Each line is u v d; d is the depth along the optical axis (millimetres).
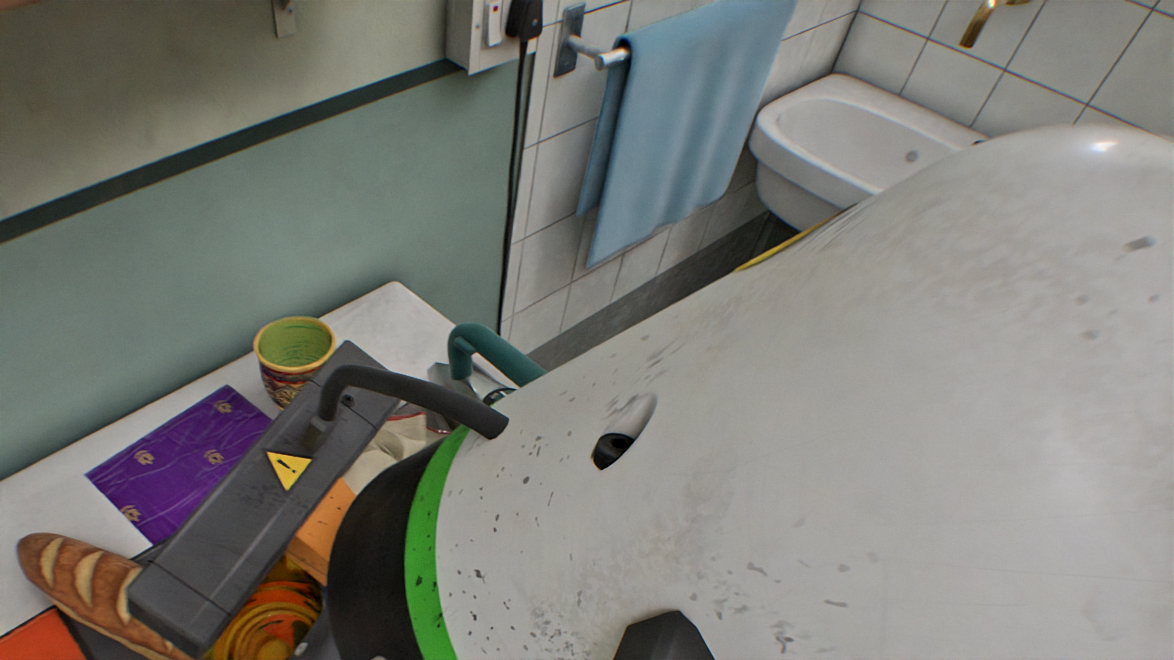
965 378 75
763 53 1044
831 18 1276
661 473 105
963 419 75
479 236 1050
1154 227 70
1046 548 72
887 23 1292
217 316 834
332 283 920
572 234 1194
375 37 726
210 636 212
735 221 1589
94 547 678
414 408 838
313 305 924
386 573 181
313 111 737
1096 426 69
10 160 582
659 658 98
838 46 1365
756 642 95
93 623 639
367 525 198
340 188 827
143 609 211
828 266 92
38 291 673
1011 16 1145
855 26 1335
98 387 790
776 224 1689
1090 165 75
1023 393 72
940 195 84
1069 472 71
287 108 716
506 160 979
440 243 1005
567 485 123
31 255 646
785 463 88
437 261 1026
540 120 959
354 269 929
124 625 629
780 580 90
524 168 1003
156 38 593
